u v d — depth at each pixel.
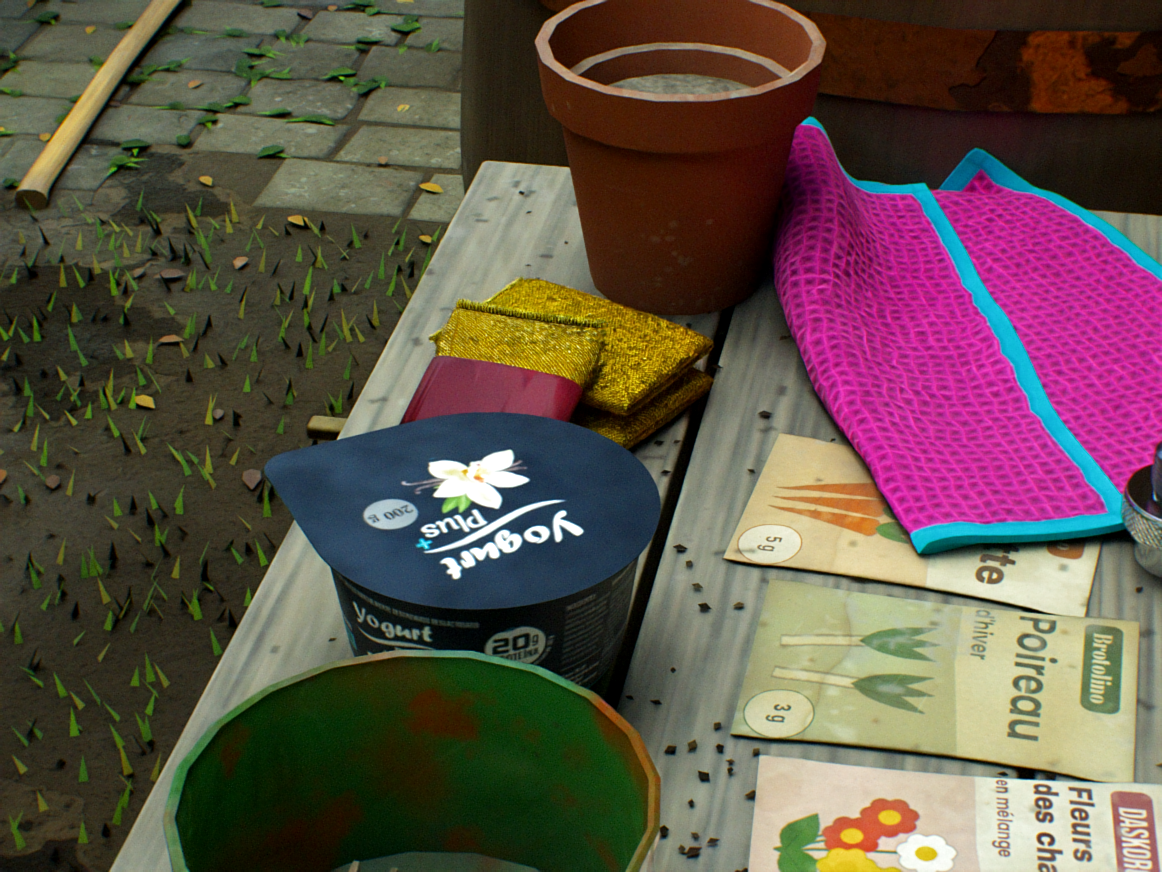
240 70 3.187
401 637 0.713
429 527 0.727
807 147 0.990
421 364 0.928
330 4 3.382
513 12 1.187
